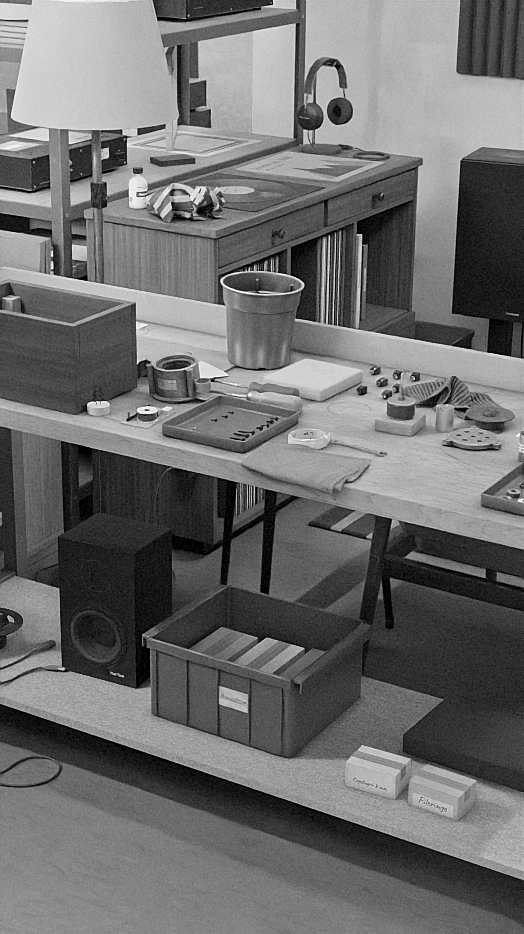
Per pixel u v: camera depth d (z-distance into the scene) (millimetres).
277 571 4356
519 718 3299
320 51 5695
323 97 5741
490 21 5309
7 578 3955
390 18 5527
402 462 2843
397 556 3678
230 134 5254
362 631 3349
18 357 3072
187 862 3147
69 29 3671
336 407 3102
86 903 3027
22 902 3027
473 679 3826
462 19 5348
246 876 3108
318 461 2812
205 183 4557
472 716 3304
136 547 3395
